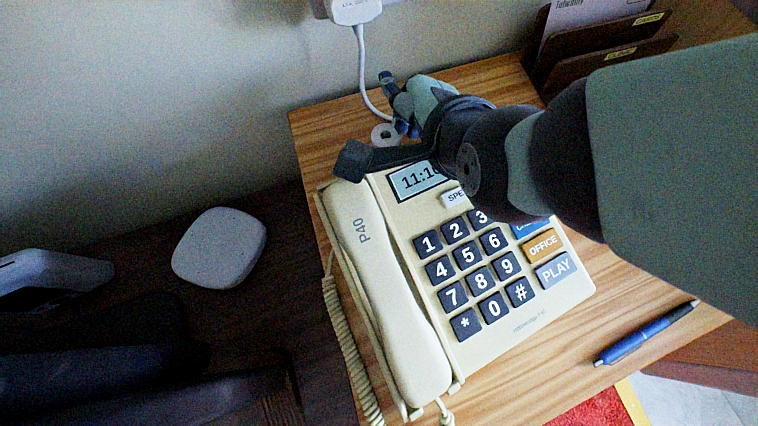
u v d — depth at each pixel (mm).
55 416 196
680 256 82
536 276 339
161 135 428
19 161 388
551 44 438
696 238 78
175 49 341
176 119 416
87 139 394
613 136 101
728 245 72
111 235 571
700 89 75
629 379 979
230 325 495
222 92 407
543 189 140
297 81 438
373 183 336
